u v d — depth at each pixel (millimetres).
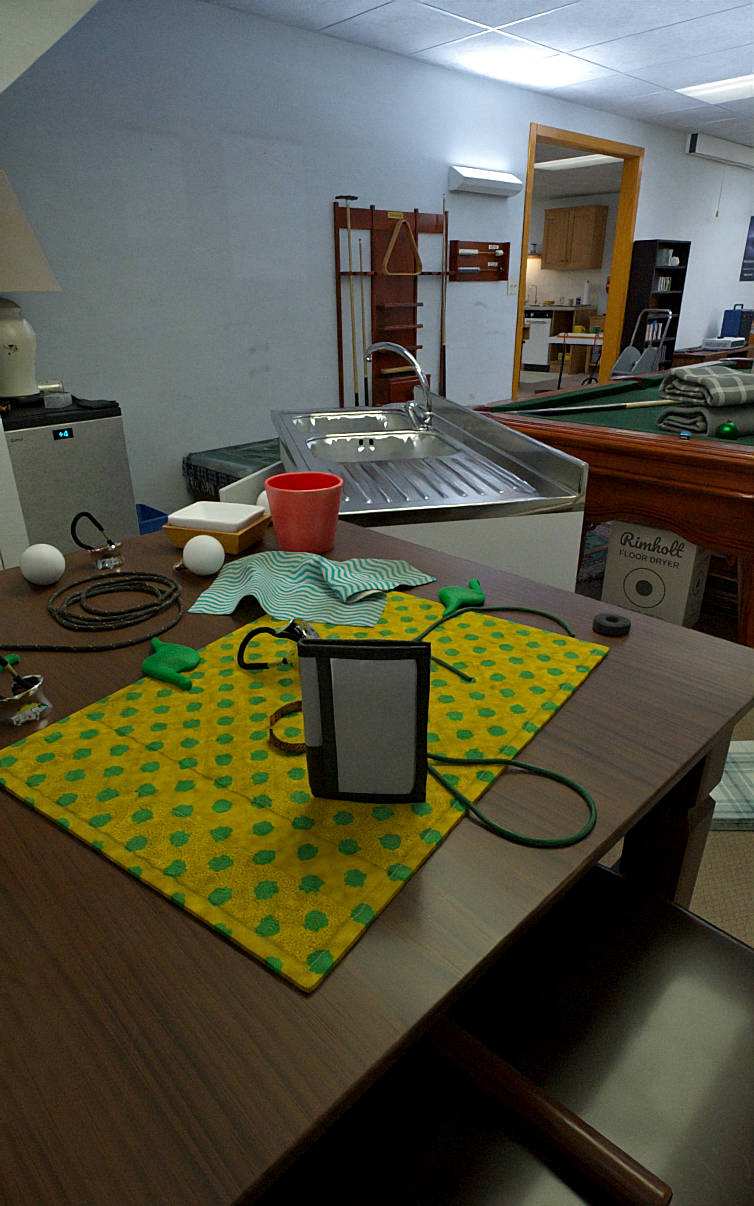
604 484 2382
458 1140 462
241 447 3589
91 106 2805
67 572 936
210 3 2995
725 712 608
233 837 473
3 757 558
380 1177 441
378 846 463
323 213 3677
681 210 6124
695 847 752
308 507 937
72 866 457
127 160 2954
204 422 3555
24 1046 348
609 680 659
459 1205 427
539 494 1336
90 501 2602
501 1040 526
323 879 438
